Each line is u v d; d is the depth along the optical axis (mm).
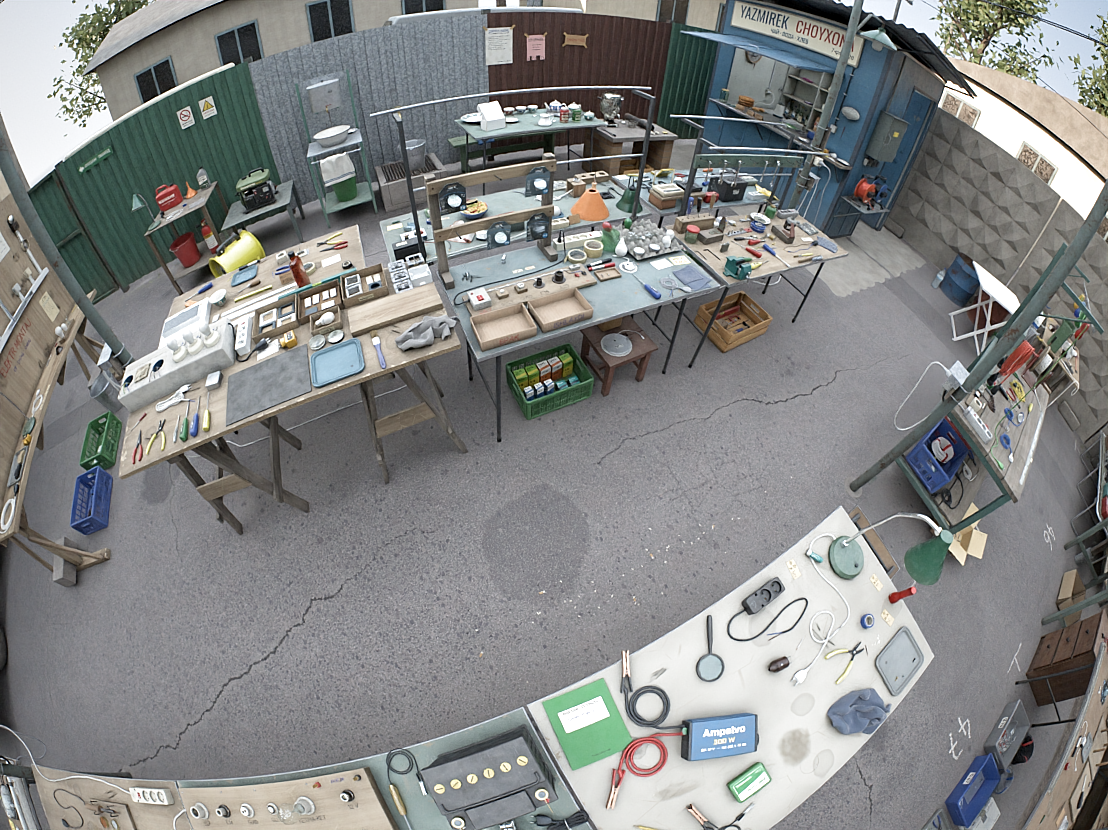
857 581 1023
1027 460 1238
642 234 2003
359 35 2614
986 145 2472
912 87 2341
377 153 3676
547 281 1747
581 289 1757
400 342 1380
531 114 3469
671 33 3744
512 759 629
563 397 2217
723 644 939
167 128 2196
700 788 695
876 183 3181
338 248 1874
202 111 2313
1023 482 1162
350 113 3073
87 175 1871
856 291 3243
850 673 847
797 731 764
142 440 1071
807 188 2446
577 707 840
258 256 2859
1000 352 1019
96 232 2316
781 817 605
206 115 2367
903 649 860
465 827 530
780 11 2630
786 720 789
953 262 3339
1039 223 2222
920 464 1706
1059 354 1950
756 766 701
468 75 3419
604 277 1812
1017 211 2454
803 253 2147
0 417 864
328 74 2666
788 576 1050
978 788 723
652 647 942
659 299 1745
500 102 3829
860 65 2305
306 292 1518
